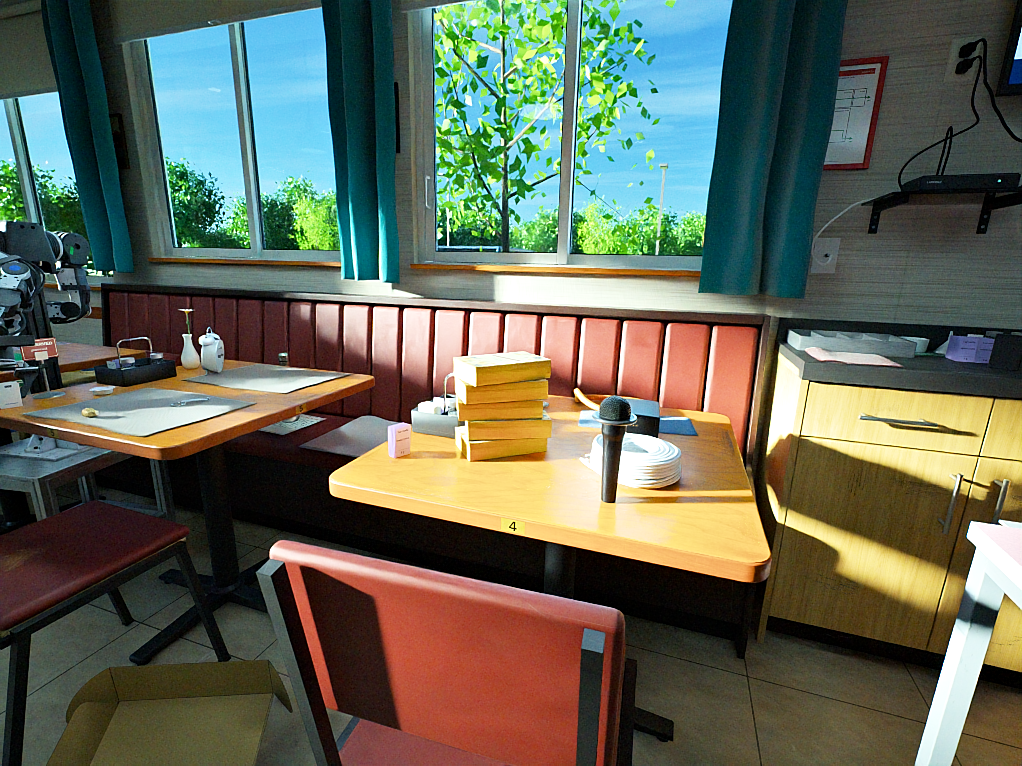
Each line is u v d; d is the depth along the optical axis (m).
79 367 1.824
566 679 0.460
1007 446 1.199
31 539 1.186
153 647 1.398
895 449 1.280
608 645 0.426
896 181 1.493
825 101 1.383
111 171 2.368
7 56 2.597
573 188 1.896
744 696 1.325
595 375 1.823
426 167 2.035
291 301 2.295
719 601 1.457
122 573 1.110
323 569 0.498
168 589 1.697
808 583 1.430
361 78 1.849
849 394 1.287
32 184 2.912
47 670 1.354
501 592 0.452
